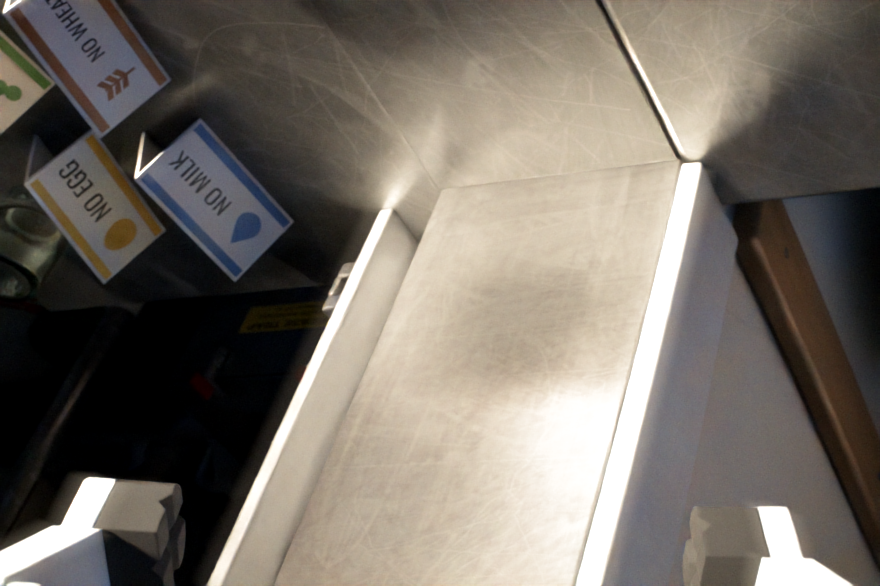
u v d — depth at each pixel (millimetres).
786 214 803
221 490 2478
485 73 665
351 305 712
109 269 800
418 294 678
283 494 639
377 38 662
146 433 2587
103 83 686
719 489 687
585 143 689
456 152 715
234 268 767
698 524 216
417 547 553
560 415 580
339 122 716
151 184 722
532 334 625
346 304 710
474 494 564
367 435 615
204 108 730
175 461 2257
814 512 848
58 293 909
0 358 2345
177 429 2279
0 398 2538
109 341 2046
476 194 724
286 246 811
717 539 210
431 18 644
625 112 665
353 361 707
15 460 2692
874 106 625
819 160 661
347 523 578
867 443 929
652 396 576
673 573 616
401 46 663
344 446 615
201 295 872
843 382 883
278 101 713
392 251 755
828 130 644
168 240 833
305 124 723
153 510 214
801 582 198
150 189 722
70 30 664
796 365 818
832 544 882
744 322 757
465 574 533
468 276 674
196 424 2268
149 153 746
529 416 586
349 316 709
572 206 686
